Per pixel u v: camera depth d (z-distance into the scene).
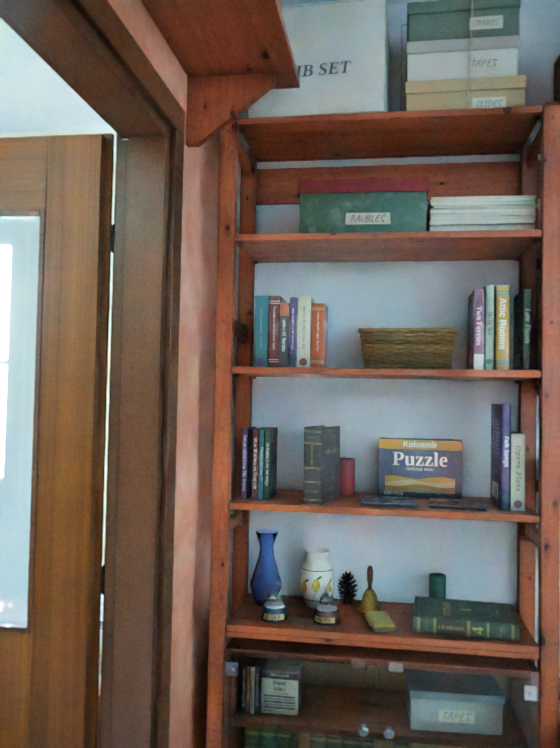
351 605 1.969
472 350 1.808
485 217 1.772
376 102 1.773
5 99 2.870
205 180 1.889
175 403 1.601
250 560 2.098
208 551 1.979
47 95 2.824
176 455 1.661
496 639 1.711
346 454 2.066
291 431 2.094
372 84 1.777
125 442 1.535
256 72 1.671
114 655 1.520
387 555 2.037
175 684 1.679
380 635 1.727
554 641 1.661
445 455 1.923
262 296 1.857
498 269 2.020
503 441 1.757
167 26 1.470
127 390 1.539
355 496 1.948
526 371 1.697
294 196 2.106
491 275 2.023
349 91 1.788
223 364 1.811
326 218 1.815
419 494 1.932
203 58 1.606
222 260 1.822
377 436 2.054
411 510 1.727
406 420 2.043
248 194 2.094
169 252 1.568
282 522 2.087
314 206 1.820
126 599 1.521
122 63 1.276
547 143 1.708
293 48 1.823
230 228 1.822
